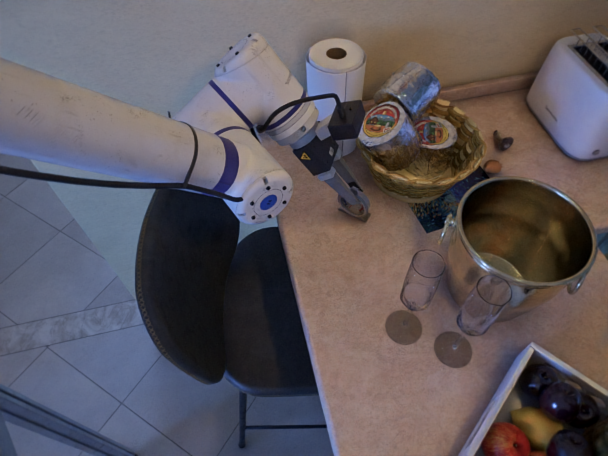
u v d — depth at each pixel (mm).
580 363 765
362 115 759
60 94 420
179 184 547
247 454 1498
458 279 752
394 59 1044
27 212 2114
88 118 439
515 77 1169
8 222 2081
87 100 443
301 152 799
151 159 506
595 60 994
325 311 827
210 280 1000
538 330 801
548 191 743
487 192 773
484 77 1157
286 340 1019
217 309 1004
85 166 469
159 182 546
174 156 527
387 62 1046
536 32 1081
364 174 1026
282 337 1025
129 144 478
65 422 1078
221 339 976
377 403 730
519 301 689
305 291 852
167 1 820
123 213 1241
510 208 808
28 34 808
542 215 781
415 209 964
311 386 943
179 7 834
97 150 456
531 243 825
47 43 829
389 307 830
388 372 760
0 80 378
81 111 434
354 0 905
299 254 900
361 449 691
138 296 734
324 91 911
